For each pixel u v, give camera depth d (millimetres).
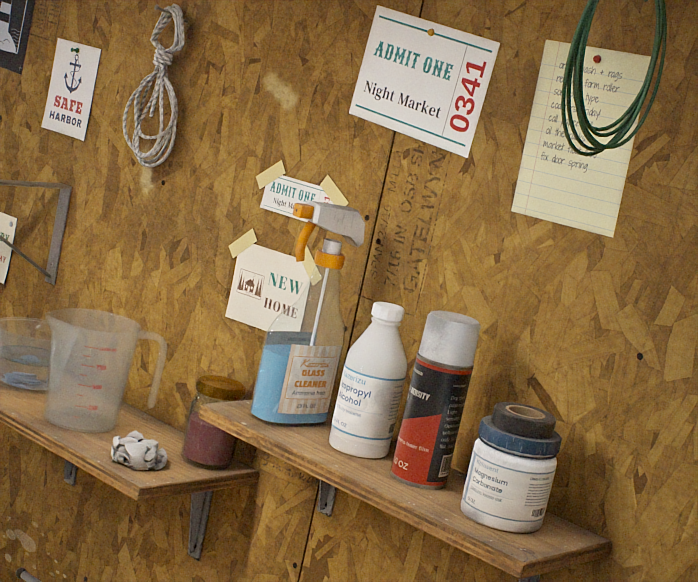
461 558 1764
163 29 2112
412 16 1807
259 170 1986
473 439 1751
